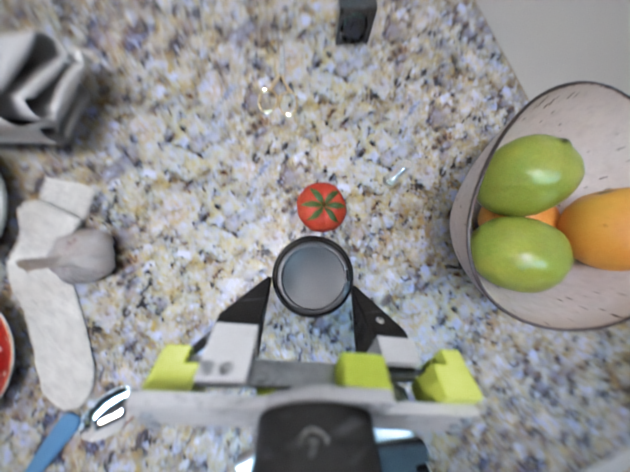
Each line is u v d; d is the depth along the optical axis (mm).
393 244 276
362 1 250
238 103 282
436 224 281
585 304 182
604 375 275
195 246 266
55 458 243
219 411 94
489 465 261
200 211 270
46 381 245
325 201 234
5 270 256
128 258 262
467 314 274
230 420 102
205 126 278
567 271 166
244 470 239
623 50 213
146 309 259
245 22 291
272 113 283
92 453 245
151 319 258
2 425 243
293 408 87
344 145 284
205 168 274
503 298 194
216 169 274
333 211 235
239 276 266
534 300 197
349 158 283
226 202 272
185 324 259
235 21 290
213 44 287
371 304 168
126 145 272
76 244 222
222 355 103
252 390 257
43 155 267
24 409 245
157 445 248
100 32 282
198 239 267
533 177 167
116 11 285
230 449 251
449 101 294
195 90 281
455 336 271
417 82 294
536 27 261
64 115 257
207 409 92
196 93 281
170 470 247
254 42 289
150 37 284
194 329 259
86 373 247
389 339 127
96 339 254
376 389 95
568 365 274
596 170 219
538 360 273
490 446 263
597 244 171
